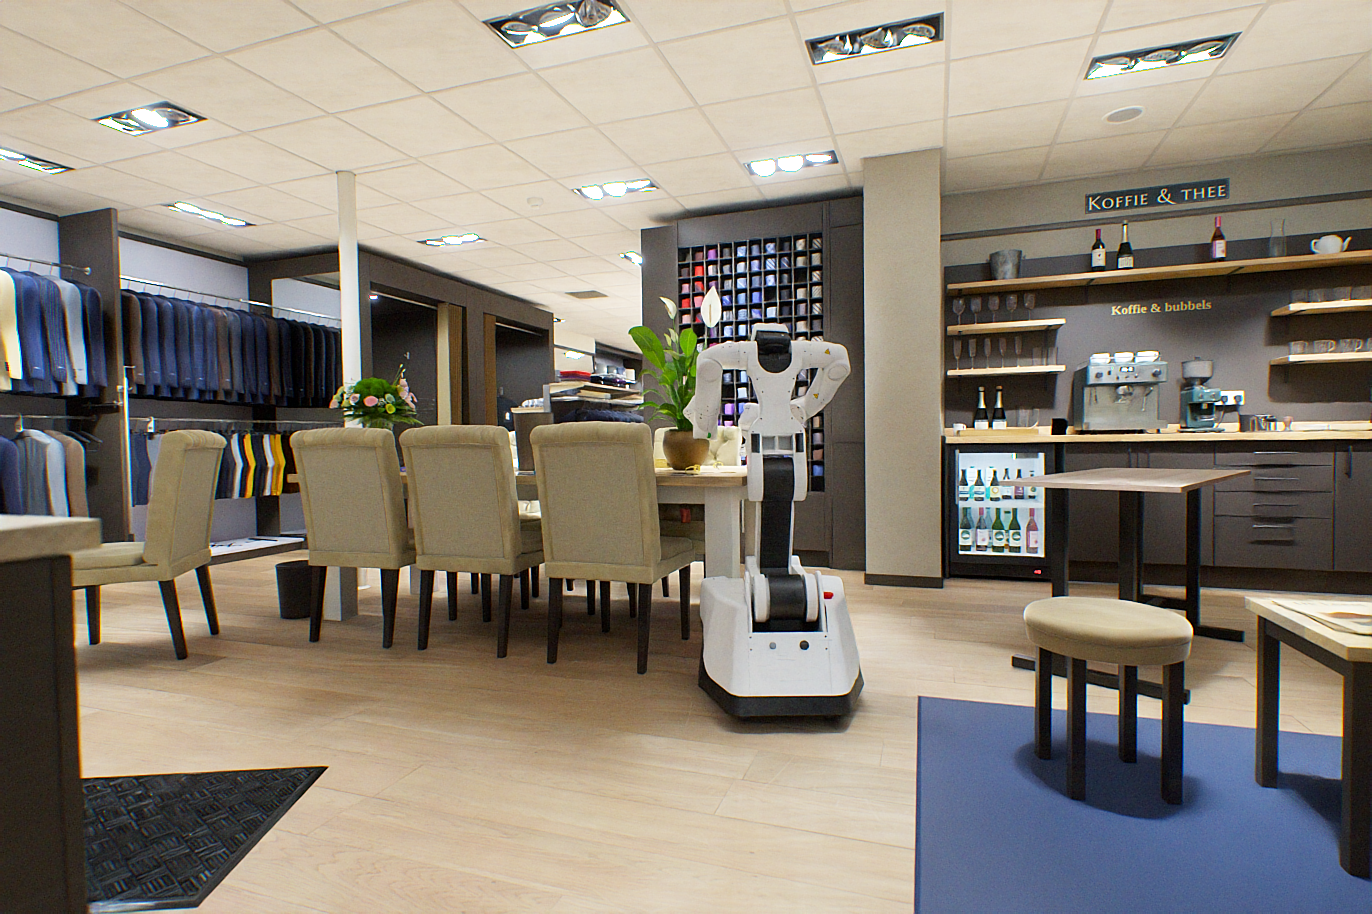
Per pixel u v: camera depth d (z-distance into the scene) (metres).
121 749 2.127
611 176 4.498
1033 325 4.557
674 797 1.795
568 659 2.939
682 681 2.653
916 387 4.202
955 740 2.091
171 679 2.760
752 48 3.044
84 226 4.795
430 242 5.884
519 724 2.271
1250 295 4.367
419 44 2.977
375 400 3.650
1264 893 1.379
